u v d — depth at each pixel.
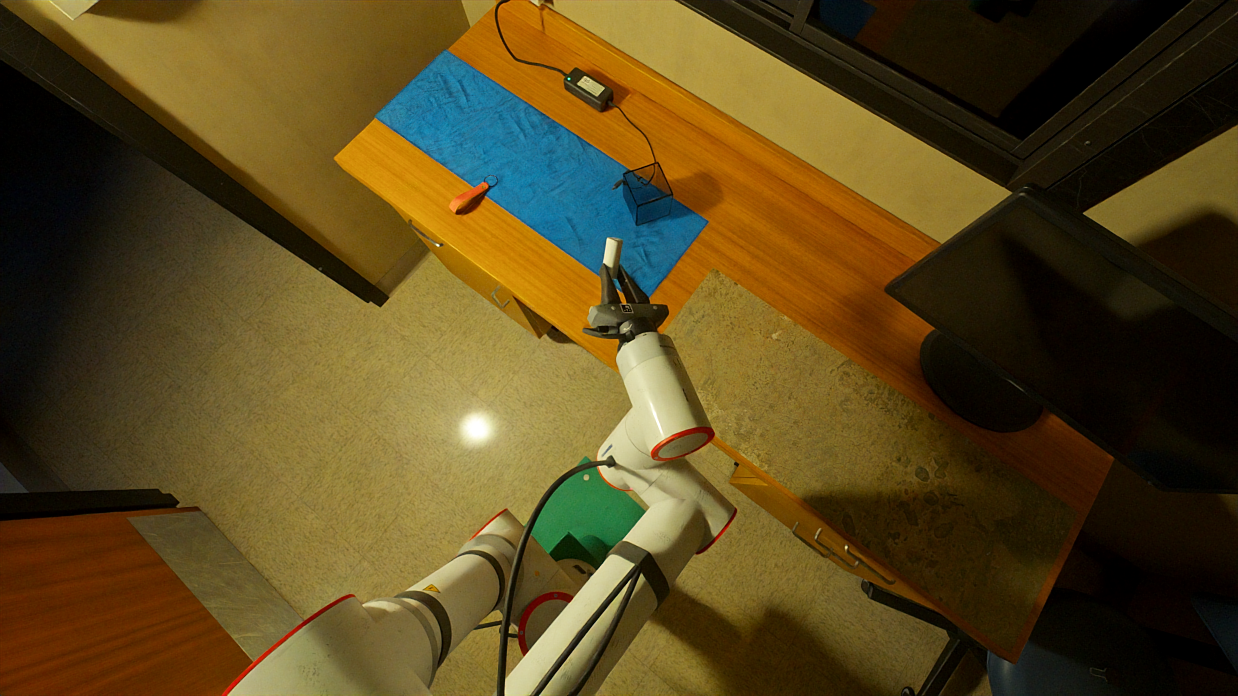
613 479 0.645
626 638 0.498
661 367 0.572
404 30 1.195
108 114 0.825
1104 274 0.547
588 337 0.936
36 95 2.026
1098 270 0.548
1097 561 1.518
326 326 1.745
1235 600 0.862
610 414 1.653
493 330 1.736
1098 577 1.507
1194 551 1.189
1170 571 1.329
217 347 1.728
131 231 1.853
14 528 1.084
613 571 0.531
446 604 0.560
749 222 0.999
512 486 1.593
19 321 1.760
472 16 1.305
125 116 0.845
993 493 0.853
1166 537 1.216
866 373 0.912
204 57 0.897
